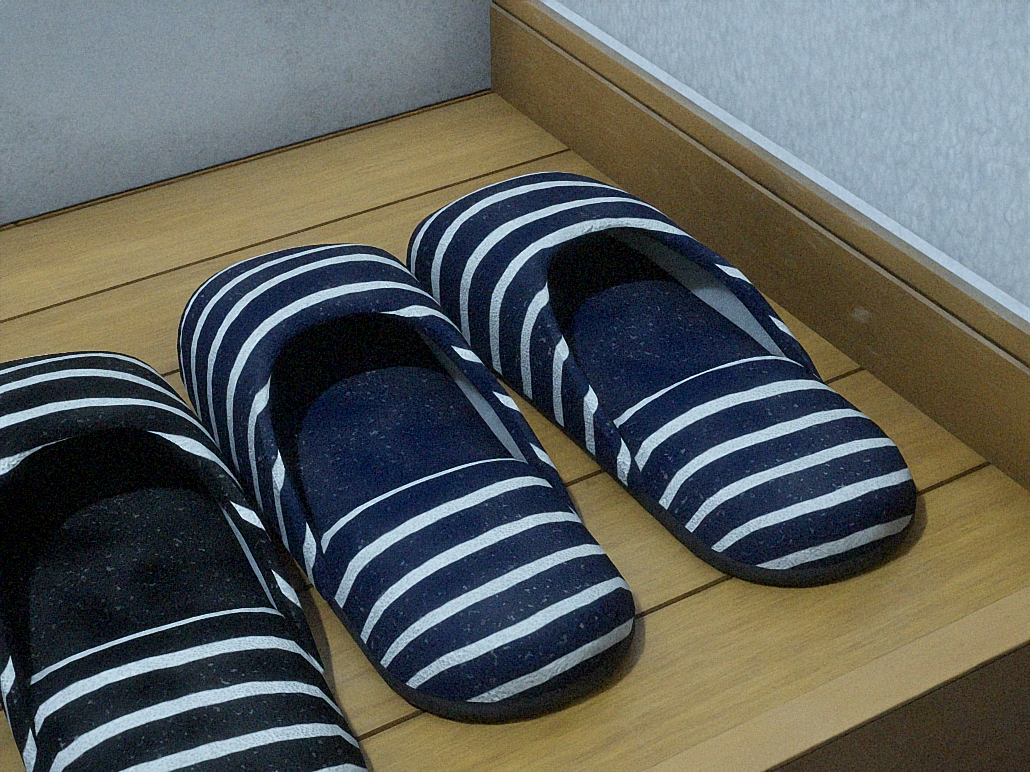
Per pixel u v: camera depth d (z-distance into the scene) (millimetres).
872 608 658
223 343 715
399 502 656
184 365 746
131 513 675
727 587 668
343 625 653
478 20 967
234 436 698
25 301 828
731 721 614
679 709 618
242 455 693
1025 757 686
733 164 818
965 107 687
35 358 714
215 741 562
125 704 577
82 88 866
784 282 810
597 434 711
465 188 907
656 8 846
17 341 802
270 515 681
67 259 856
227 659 592
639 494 701
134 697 578
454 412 725
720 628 650
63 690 588
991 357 705
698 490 675
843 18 732
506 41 962
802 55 762
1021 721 671
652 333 765
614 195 796
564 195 794
